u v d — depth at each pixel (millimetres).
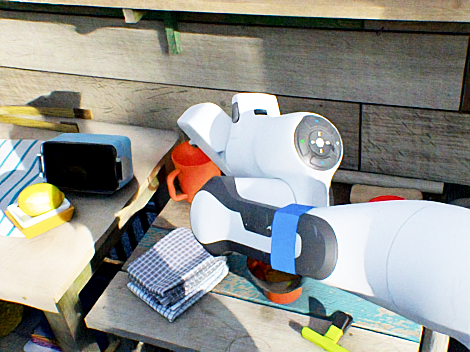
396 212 532
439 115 1309
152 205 2140
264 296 1218
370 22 1241
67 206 1327
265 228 612
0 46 1699
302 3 1072
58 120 1728
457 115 1294
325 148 705
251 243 633
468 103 1268
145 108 1630
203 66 1470
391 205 548
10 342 1816
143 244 1385
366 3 1036
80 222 1347
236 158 813
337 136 718
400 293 501
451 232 474
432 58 1238
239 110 827
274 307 1207
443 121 1315
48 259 1262
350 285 551
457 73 1238
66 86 1695
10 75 1756
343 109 1391
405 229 508
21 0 1310
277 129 722
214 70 1464
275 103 855
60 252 1275
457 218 487
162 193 1682
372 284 531
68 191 1446
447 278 457
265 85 1434
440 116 1310
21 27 1624
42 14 1568
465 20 978
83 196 1423
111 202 1392
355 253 538
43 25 1589
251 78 1437
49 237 1318
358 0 1051
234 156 817
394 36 1239
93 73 1625
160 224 1434
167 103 1589
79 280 1324
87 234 1311
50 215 1310
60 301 1259
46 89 1734
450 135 1329
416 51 1241
